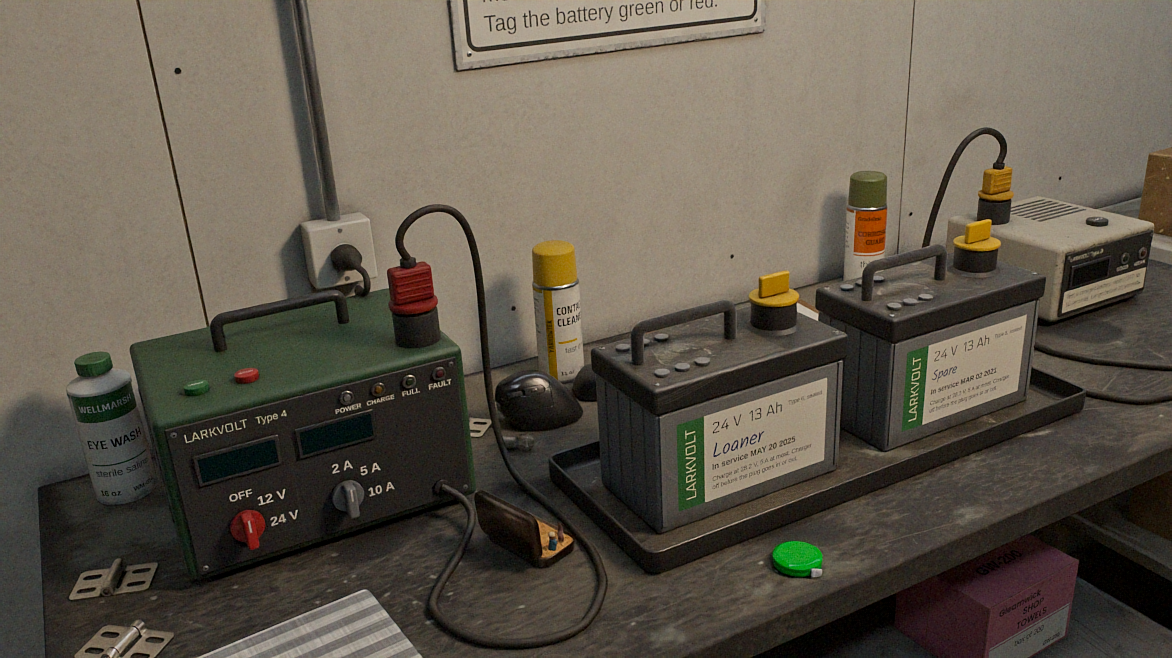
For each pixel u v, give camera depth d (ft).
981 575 5.829
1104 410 4.195
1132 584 7.808
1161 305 5.203
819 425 3.716
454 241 4.710
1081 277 4.932
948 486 3.724
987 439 3.932
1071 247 4.868
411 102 4.403
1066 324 5.047
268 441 3.300
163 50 3.877
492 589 3.307
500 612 3.194
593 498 3.766
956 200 6.233
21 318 3.936
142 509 3.906
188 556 3.323
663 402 3.314
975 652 5.731
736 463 3.575
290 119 4.183
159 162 3.994
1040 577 5.783
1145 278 5.236
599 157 4.936
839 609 3.244
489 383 3.878
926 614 6.005
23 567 4.242
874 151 5.779
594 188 4.978
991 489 3.688
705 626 3.074
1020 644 5.846
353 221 4.293
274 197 4.253
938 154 6.033
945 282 4.051
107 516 3.873
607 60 4.790
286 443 3.347
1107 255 4.997
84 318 4.045
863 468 3.853
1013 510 3.555
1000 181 5.193
